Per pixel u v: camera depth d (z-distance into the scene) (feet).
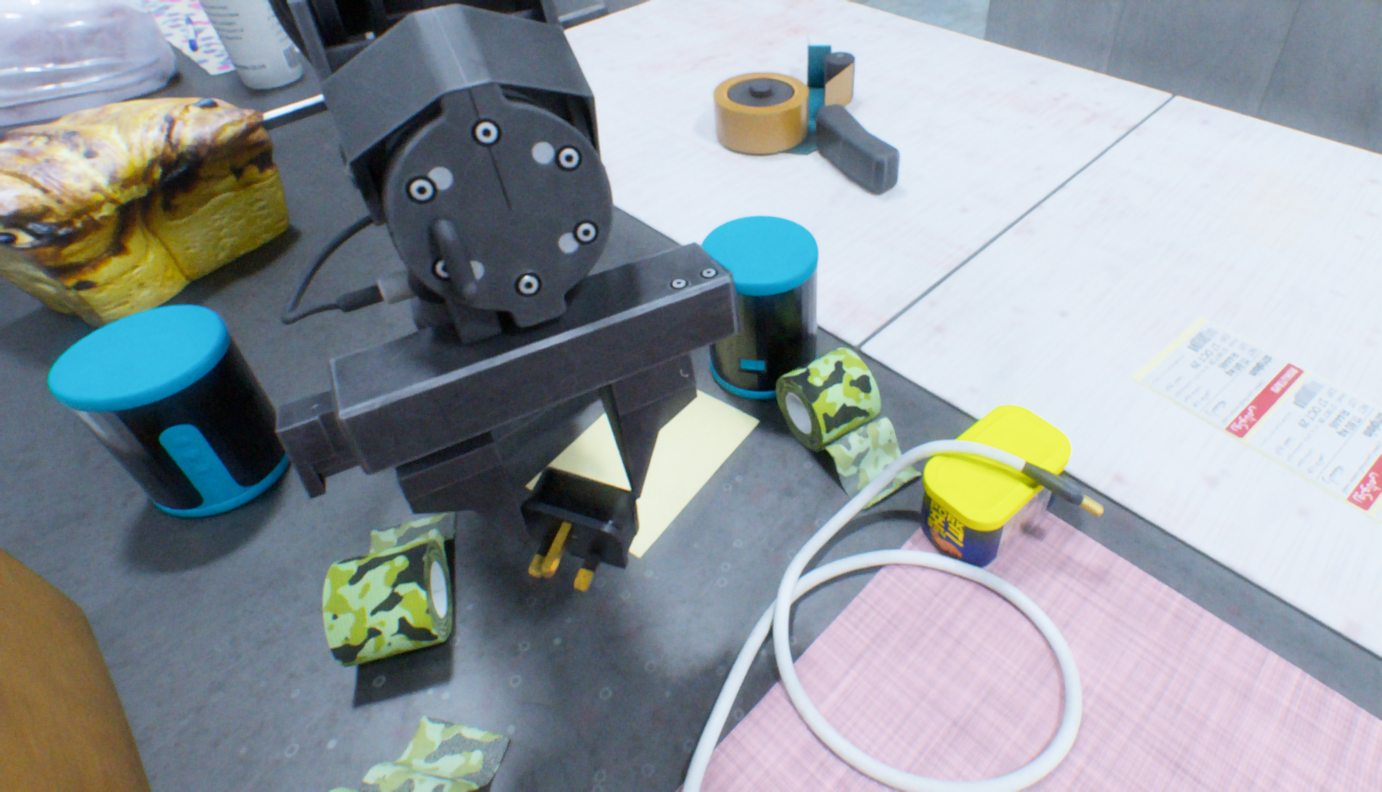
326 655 1.478
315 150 2.957
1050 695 1.396
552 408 1.879
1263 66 6.520
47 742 1.134
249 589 1.585
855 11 3.966
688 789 1.267
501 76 0.727
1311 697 1.389
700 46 3.666
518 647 1.484
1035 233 2.475
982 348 2.079
